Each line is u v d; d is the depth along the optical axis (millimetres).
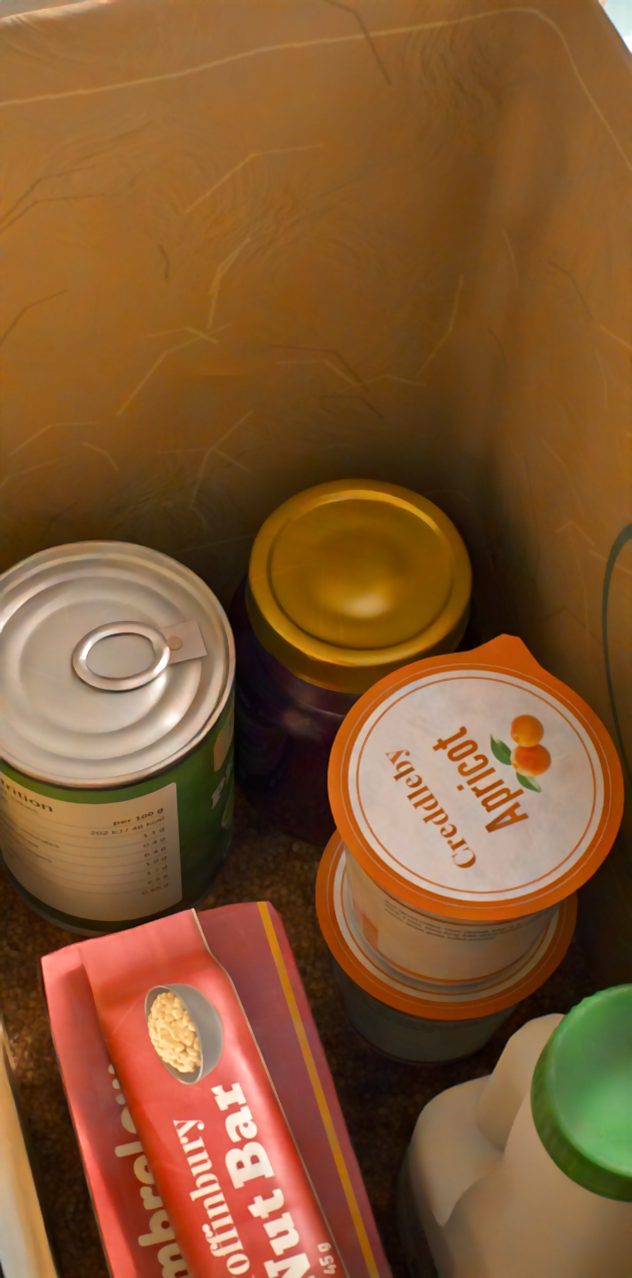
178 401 527
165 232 467
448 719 465
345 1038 568
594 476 478
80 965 495
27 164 435
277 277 493
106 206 454
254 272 489
